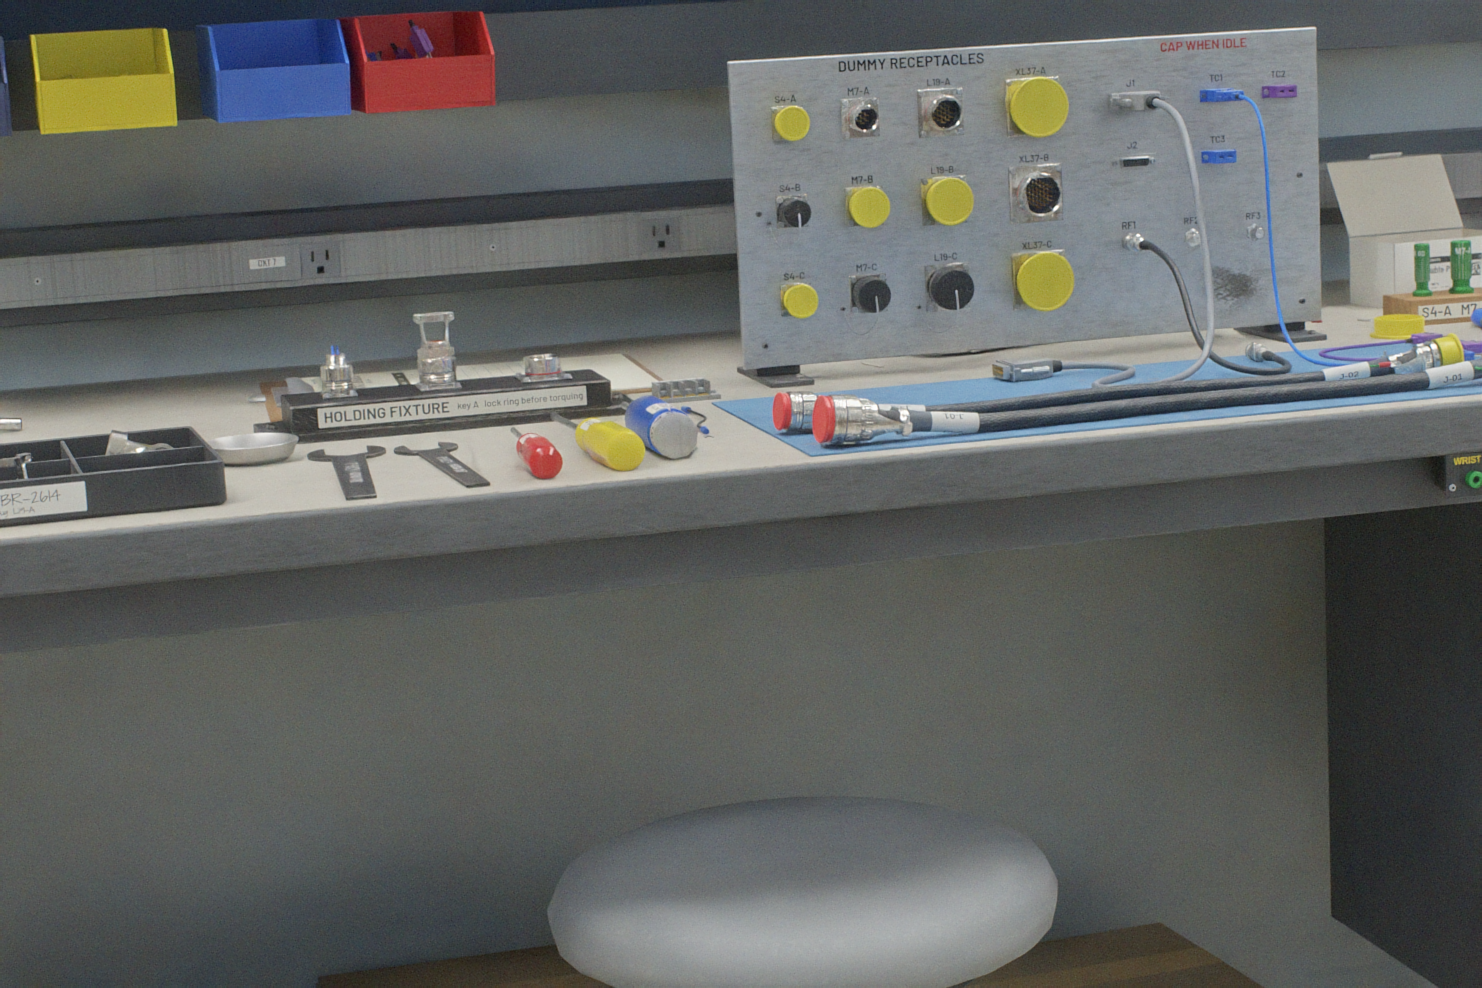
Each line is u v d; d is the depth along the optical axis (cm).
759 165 230.4
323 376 216.8
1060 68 235.4
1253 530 286.5
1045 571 281.7
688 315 269.0
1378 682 257.5
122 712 261.5
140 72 245.8
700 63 258.1
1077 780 285.9
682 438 197.7
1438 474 209.6
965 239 235.6
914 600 278.8
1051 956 274.5
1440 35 275.5
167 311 251.2
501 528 189.6
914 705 280.4
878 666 278.9
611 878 206.2
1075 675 284.1
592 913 200.8
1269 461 202.6
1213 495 206.8
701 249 258.8
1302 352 233.1
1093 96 236.5
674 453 197.7
